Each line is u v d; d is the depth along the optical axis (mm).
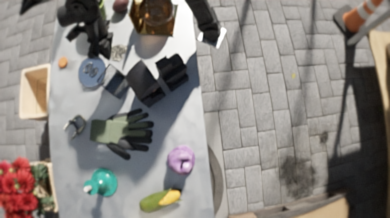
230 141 1288
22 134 1296
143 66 624
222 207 1222
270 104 1322
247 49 1383
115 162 764
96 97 804
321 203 1075
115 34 847
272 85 1344
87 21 542
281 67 1365
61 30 857
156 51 832
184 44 836
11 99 1343
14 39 1428
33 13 1464
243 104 1323
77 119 790
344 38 1403
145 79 620
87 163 762
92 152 769
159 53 831
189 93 804
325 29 1412
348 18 1352
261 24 1416
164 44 837
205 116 1314
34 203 728
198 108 795
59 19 515
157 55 829
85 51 837
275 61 1370
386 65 1137
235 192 1236
